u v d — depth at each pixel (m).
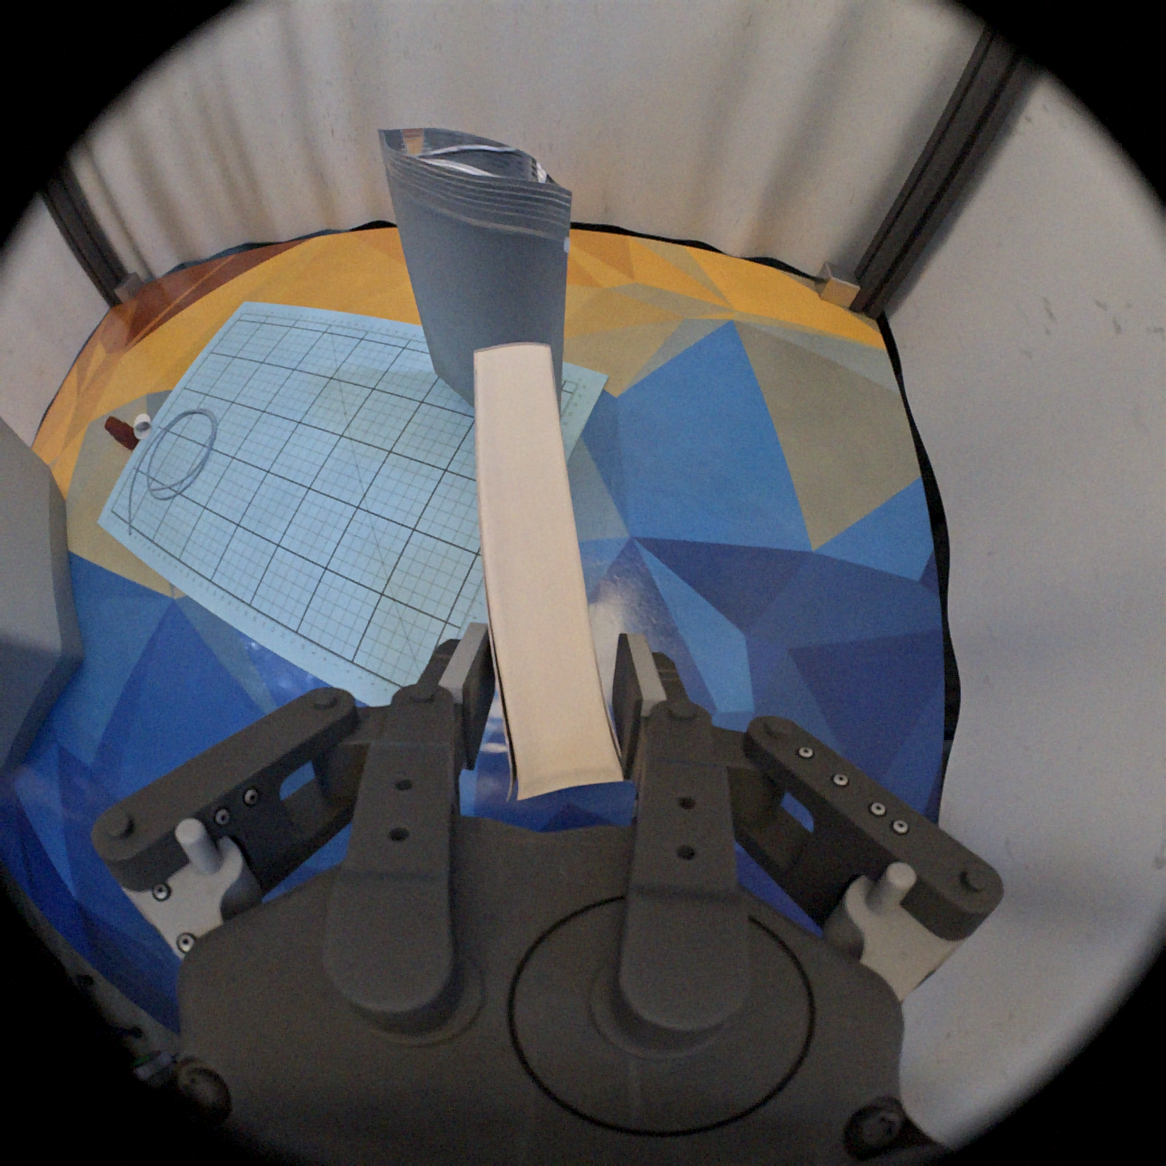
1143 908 0.065
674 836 0.051
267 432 0.328
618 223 0.444
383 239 0.420
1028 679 0.238
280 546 0.301
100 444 0.315
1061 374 0.202
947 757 1.123
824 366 0.403
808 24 0.155
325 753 0.074
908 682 0.313
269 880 0.056
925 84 0.168
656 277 0.420
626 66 0.249
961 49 0.104
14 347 0.202
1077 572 0.195
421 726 0.076
